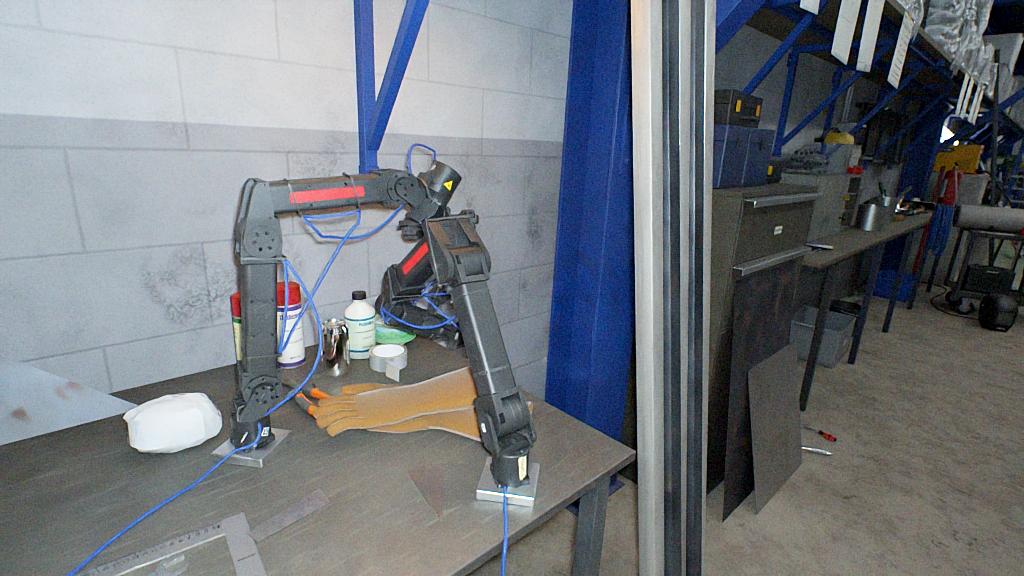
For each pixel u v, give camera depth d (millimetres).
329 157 1267
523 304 1897
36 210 923
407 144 1408
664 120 930
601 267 1780
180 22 1002
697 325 1066
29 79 878
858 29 2523
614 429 2114
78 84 922
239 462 850
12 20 848
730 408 1949
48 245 945
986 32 6927
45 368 984
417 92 1392
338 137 1271
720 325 1843
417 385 1042
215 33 1045
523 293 1882
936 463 2507
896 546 1957
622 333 1977
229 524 721
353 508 767
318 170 1256
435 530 732
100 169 971
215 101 1073
